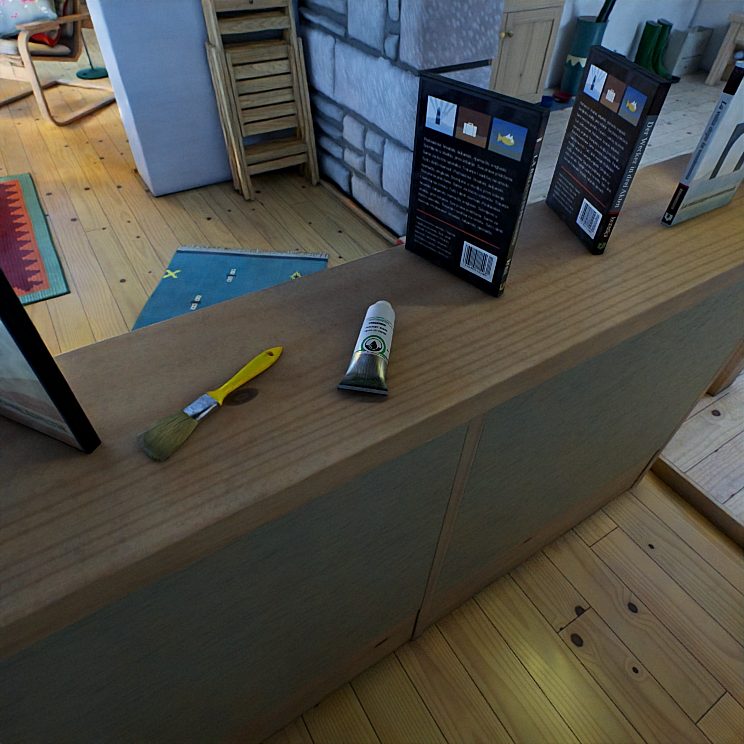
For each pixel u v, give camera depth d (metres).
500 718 1.092
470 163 0.495
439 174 0.528
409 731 1.071
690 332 0.864
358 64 2.159
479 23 1.887
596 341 0.532
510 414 0.669
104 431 0.417
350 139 2.440
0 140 3.095
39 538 0.352
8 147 3.029
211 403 0.430
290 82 2.497
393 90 2.025
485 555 1.063
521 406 0.672
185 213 2.546
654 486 1.509
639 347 0.775
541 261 0.611
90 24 3.285
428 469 0.638
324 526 0.583
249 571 0.553
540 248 0.631
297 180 2.834
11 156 2.944
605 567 1.332
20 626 0.322
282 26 2.348
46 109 3.130
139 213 2.534
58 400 0.357
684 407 1.199
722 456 1.518
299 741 1.054
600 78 0.570
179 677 0.627
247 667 0.730
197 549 0.375
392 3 1.853
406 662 1.162
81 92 3.723
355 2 2.021
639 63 4.075
